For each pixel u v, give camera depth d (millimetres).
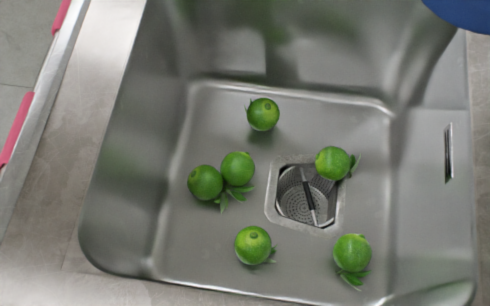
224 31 700
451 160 519
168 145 737
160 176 713
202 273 680
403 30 639
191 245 698
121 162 544
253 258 628
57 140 491
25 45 1651
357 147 761
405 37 650
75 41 543
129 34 547
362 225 707
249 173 701
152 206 692
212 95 804
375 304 657
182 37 702
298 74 770
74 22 548
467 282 440
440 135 566
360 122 779
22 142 484
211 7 657
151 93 624
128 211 589
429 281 534
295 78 781
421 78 669
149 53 596
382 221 706
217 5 651
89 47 540
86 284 430
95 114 504
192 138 771
